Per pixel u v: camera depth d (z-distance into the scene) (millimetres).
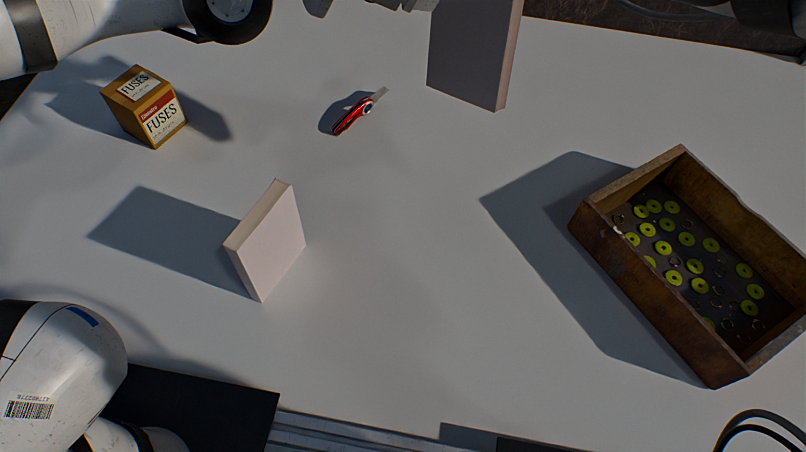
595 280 905
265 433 710
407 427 765
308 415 768
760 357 740
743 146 1083
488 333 846
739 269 917
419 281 890
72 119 1045
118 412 716
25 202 939
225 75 1128
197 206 950
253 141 1035
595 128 1092
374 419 769
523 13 1272
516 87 1146
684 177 966
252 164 1005
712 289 898
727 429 372
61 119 1044
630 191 945
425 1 618
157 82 957
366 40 1206
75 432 399
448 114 1095
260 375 795
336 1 1276
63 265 877
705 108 1137
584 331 855
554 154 1050
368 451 709
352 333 836
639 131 1093
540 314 867
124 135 1029
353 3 1275
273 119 1067
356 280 886
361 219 950
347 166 1012
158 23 615
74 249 894
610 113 1117
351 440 721
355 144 1042
